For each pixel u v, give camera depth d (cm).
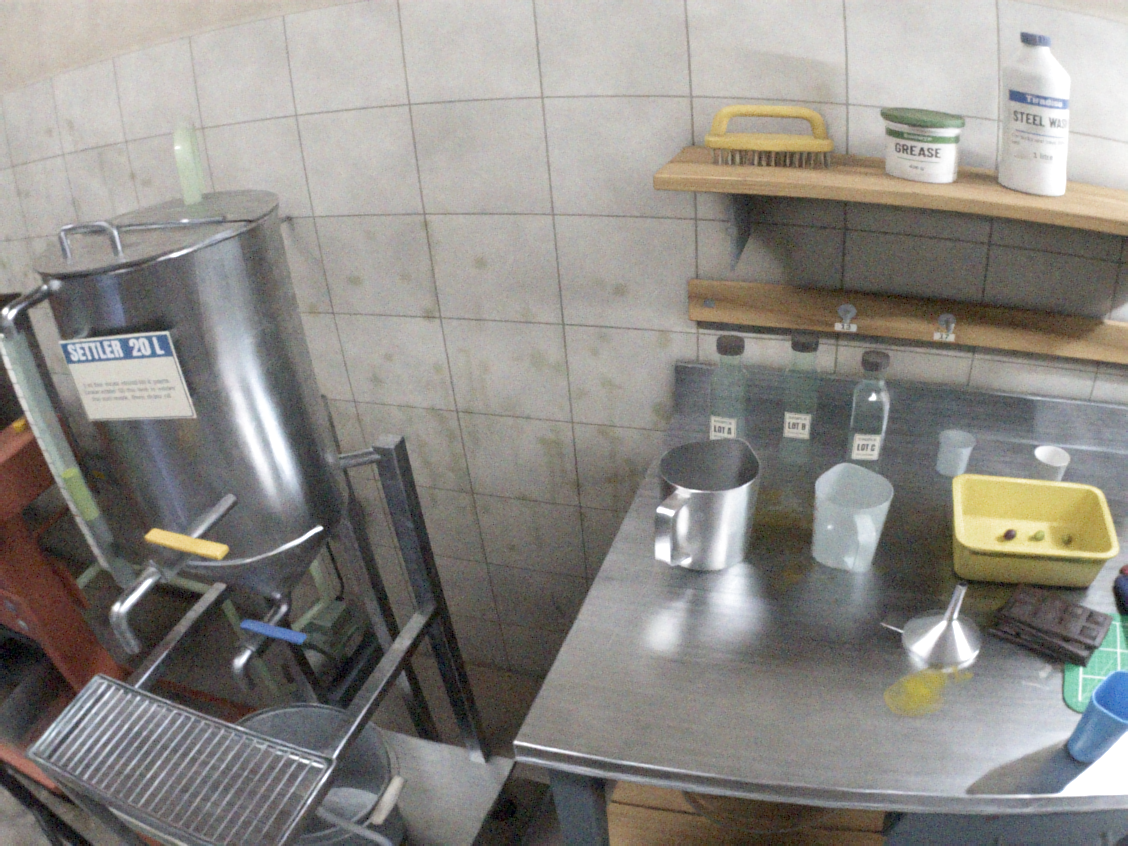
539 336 133.4
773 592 93.3
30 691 124.7
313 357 149.5
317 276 138.5
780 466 116.1
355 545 123.3
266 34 112.9
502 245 125.5
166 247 67.8
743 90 101.2
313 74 115.7
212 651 197.1
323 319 143.6
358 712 95.6
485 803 130.2
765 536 102.6
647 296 123.9
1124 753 63.7
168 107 125.5
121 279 66.7
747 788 70.7
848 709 76.4
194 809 79.6
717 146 93.7
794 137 93.4
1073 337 104.8
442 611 115.6
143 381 71.1
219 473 80.5
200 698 160.1
